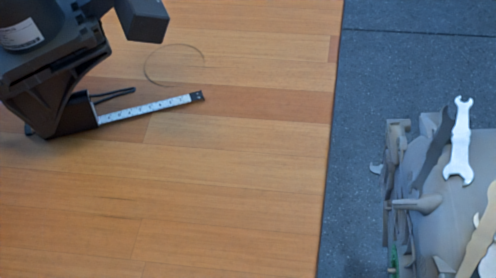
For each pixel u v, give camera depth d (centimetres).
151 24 51.7
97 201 58.8
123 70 68.8
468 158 106.8
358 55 194.9
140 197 58.8
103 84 67.8
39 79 55.0
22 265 55.3
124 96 66.5
